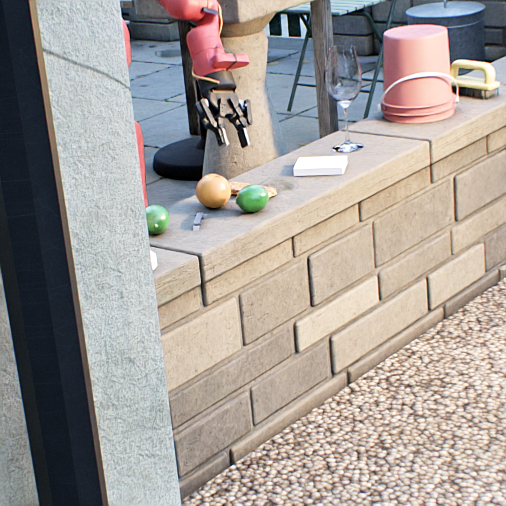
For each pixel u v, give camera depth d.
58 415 1.247
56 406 1.243
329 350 2.864
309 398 2.821
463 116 3.145
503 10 5.976
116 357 1.413
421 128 3.081
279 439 2.698
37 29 1.153
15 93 1.138
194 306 2.476
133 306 1.421
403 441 2.643
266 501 2.477
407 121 3.134
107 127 1.349
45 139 1.167
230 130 3.390
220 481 2.561
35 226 1.180
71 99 1.304
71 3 1.285
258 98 3.387
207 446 2.566
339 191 2.735
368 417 2.752
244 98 3.373
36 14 1.153
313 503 2.455
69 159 1.315
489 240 3.340
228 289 2.543
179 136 5.388
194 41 2.765
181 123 5.583
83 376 1.251
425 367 2.949
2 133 1.151
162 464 1.501
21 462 1.329
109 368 1.407
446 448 2.602
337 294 2.854
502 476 2.485
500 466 2.520
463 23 5.684
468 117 3.132
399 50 3.088
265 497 2.490
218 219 2.599
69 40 1.290
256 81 3.377
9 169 1.162
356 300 2.897
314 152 2.978
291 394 2.770
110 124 1.351
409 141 2.991
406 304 3.064
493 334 3.080
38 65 1.147
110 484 1.438
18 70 1.134
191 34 2.770
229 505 2.475
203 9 2.783
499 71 3.541
